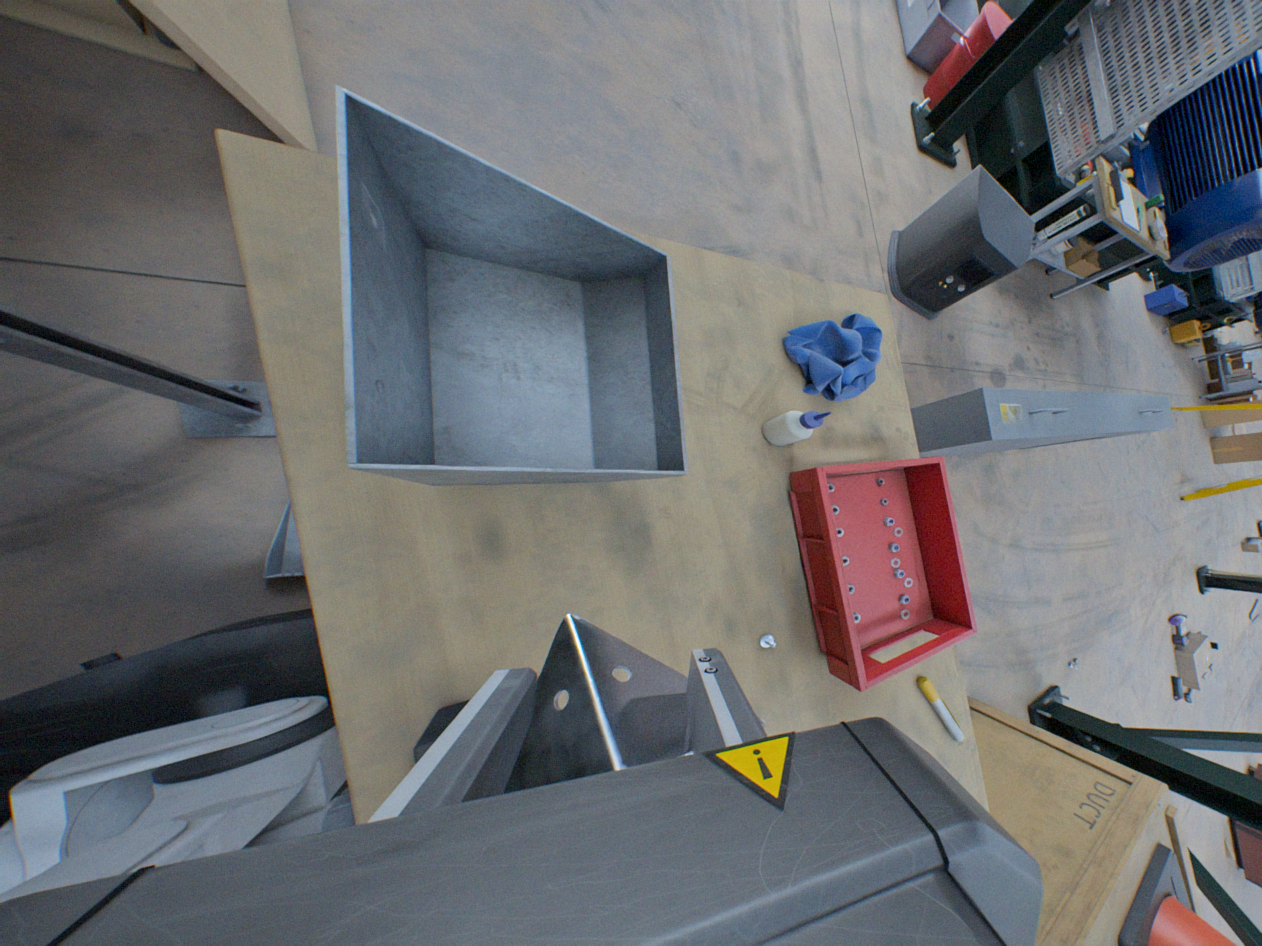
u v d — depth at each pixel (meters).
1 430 0.601
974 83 1.846
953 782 0.062
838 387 0.444
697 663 0.105
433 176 0.228
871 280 1.707
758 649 0.400
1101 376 3.009
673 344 0.309
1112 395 1.501
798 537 0.431
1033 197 2.084
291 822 0.448
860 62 1.822
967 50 1.830
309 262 0.257
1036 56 1.655
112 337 0.663
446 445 0.282
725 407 0.408
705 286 0.410
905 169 1.925
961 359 2.015
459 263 0.297
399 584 0.264
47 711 0.481
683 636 0.361
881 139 1.847
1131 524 3.026
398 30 0.913
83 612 0.622
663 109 1.257
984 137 2.254
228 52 0.661
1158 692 2.968
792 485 0.423
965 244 1.469
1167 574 3.346
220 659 0.554
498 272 0.310
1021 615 2.069
